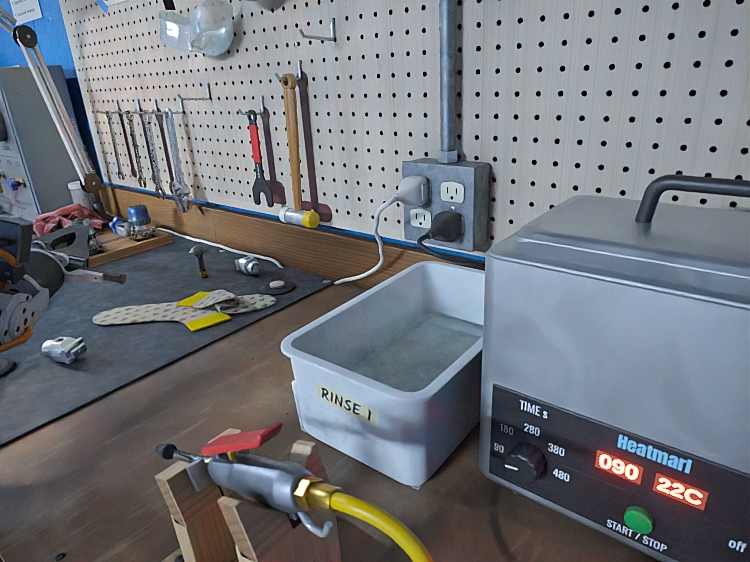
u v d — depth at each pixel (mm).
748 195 313
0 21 1046
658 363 307
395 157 718
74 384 622
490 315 375
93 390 608
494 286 364
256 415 552
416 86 659
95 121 1280
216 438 328
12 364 668
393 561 379
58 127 1199
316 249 898
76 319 795
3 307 481
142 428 541
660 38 473
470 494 435
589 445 355
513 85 578
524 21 546
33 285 536
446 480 451
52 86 1170
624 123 518
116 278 608
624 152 527
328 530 264
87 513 436
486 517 412
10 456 509
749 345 272
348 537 401
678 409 308
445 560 377
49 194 1327
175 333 733
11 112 1223
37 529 422
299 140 831
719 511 310
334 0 694
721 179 322
